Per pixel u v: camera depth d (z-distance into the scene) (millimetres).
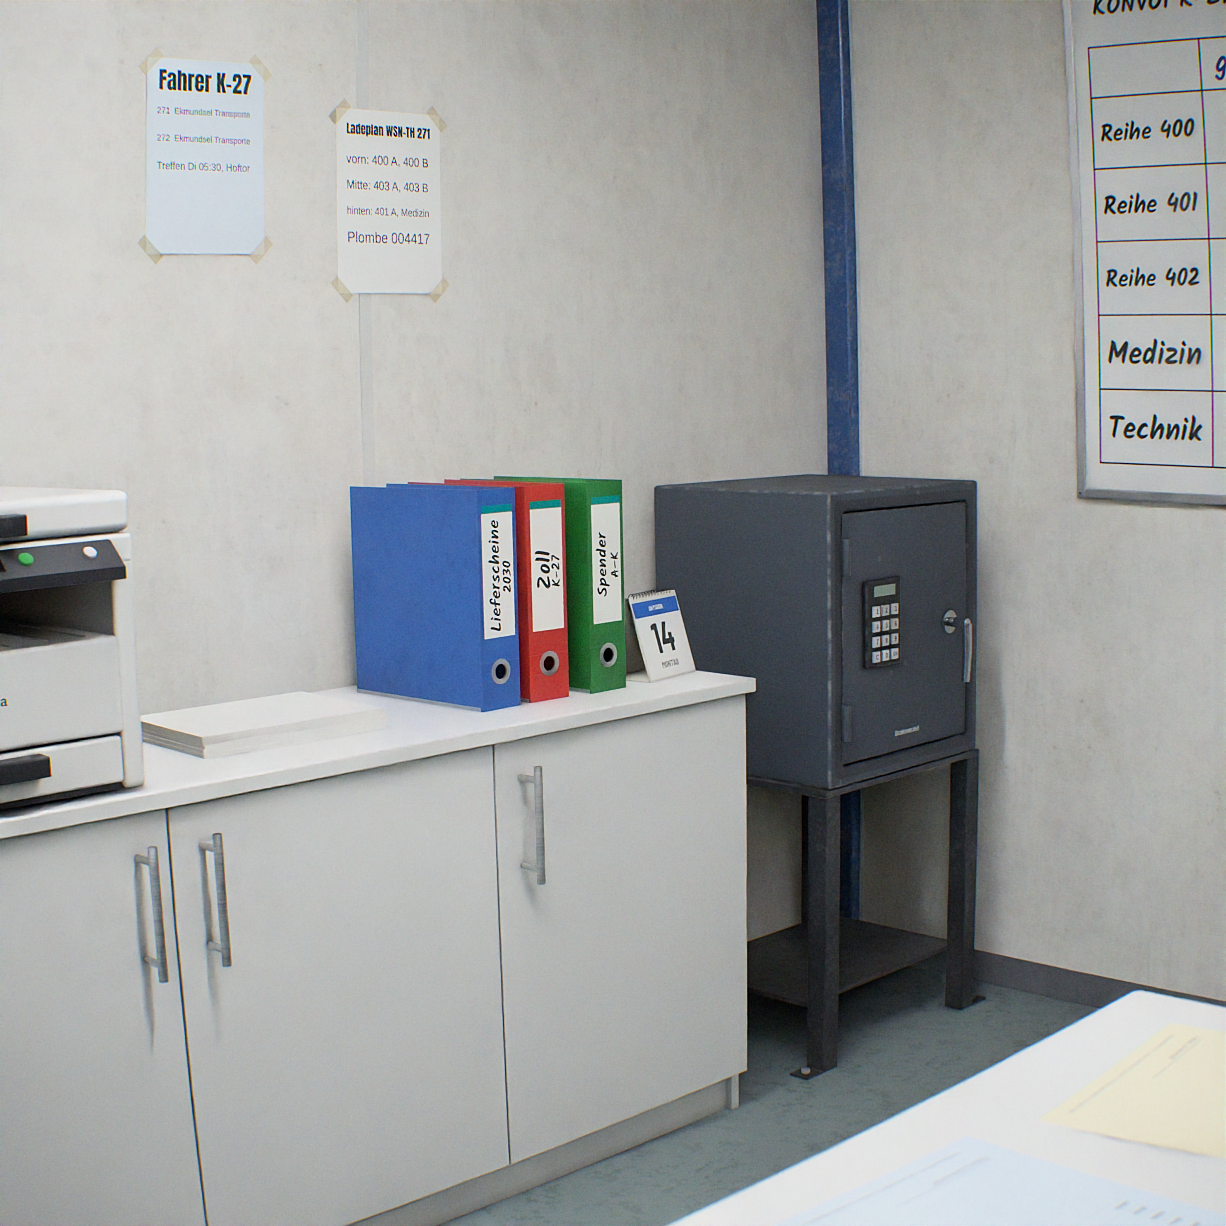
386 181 2890
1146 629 3290
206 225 2661
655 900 2817
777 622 3154
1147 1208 974
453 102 2974
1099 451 3303
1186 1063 1194
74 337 2526
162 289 2622
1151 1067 1192
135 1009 2174
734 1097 3026
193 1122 2244
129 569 2132
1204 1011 1297
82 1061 2122
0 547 2008
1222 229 3062
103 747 2123
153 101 2570
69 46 2460
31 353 2479
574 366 3220
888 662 3186
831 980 3165
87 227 2520
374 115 2859
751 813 3657
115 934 2147
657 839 2809
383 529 2770
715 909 2918
